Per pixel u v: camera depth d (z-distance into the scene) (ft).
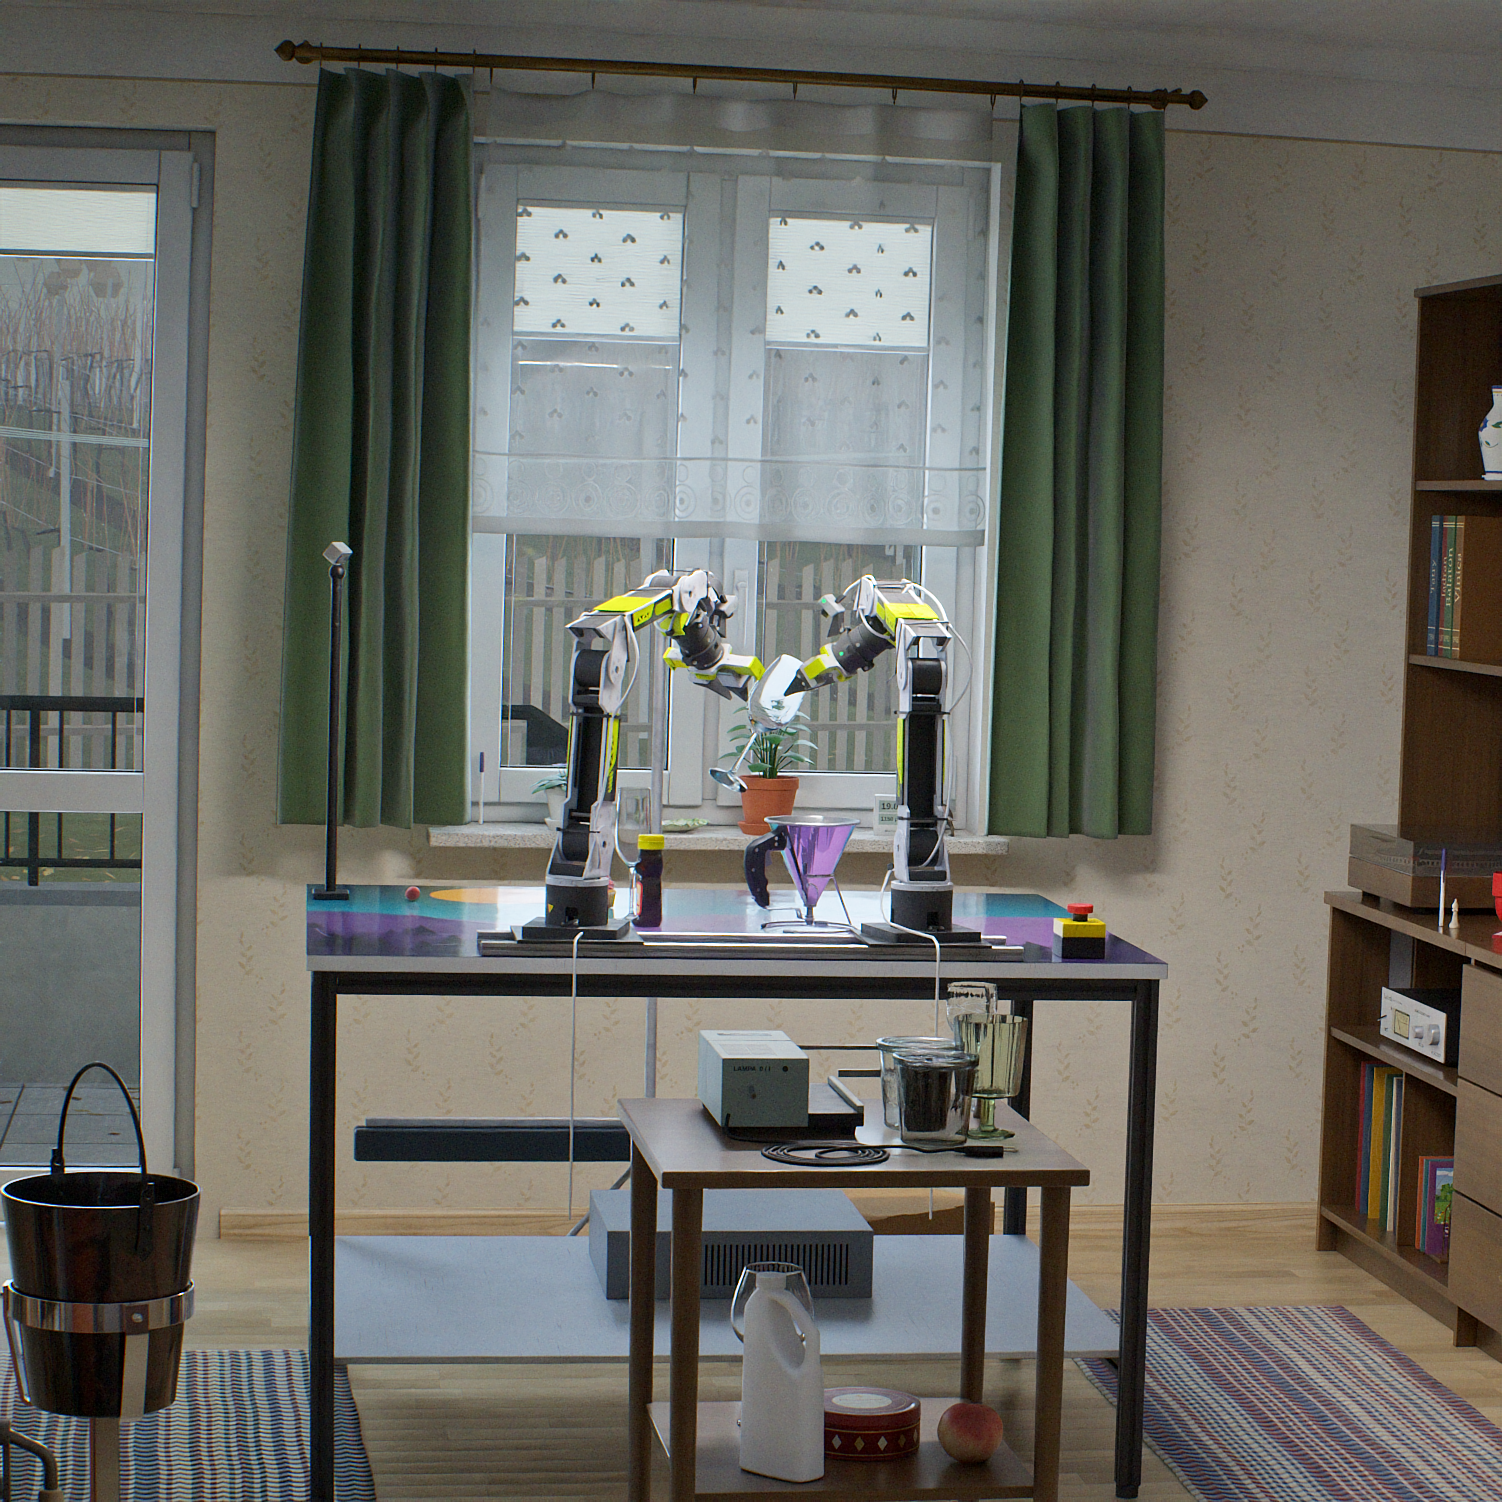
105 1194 13.026
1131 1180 18.149
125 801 23.708
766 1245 19.204
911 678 17.955
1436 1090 23.477
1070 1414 20.024
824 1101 15.196
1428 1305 22.959
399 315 23.137
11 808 23.531
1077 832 24.531
